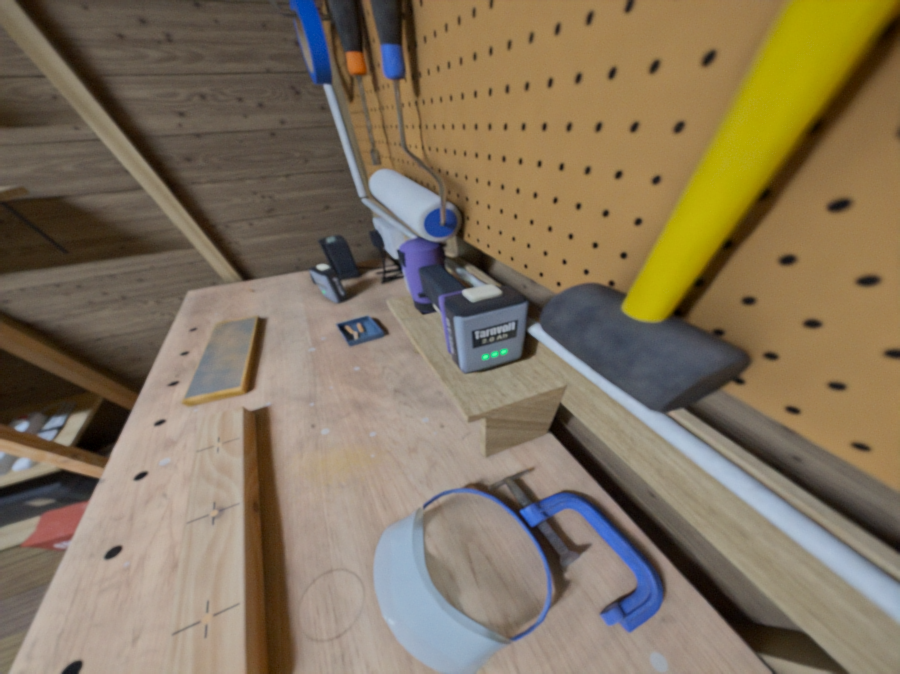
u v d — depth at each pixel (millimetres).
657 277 138
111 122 641
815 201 110
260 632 287
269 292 897
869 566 145
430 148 368
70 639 297
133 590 327
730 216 109
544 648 277
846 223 106
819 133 103
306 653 282
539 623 265
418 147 398
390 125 453
